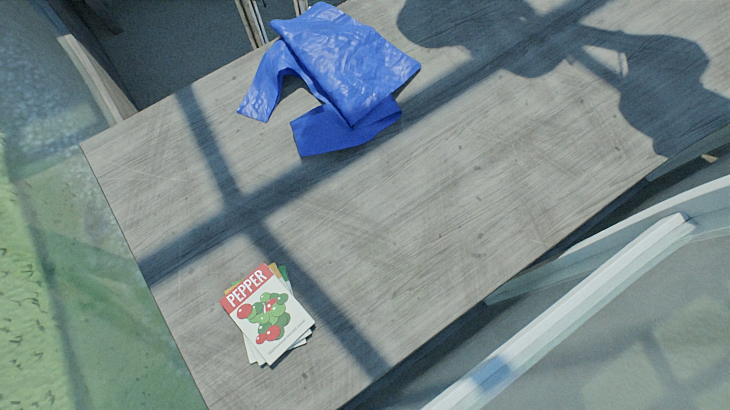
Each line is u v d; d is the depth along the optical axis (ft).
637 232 1.425
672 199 1.333
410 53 2.272
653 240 1.196
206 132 2.113
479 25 2.336
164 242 1.910
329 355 1.728
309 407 1.660
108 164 2.057
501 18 2.352
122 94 4.801
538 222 1.921
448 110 2.141
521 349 1.096
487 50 2.273
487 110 2.138
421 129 2.104
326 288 1.825
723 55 2.219
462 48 2.280
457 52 2.271
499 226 1.916
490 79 2.205
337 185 2.000
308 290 1.823
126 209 1.970
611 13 2.351
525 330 1.144
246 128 2.119
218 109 2.161
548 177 2.000
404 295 1.810
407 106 2.153
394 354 1.726
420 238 1.901
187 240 1.912
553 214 1.934
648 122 2.101
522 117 2.120
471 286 1.821
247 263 1.870
